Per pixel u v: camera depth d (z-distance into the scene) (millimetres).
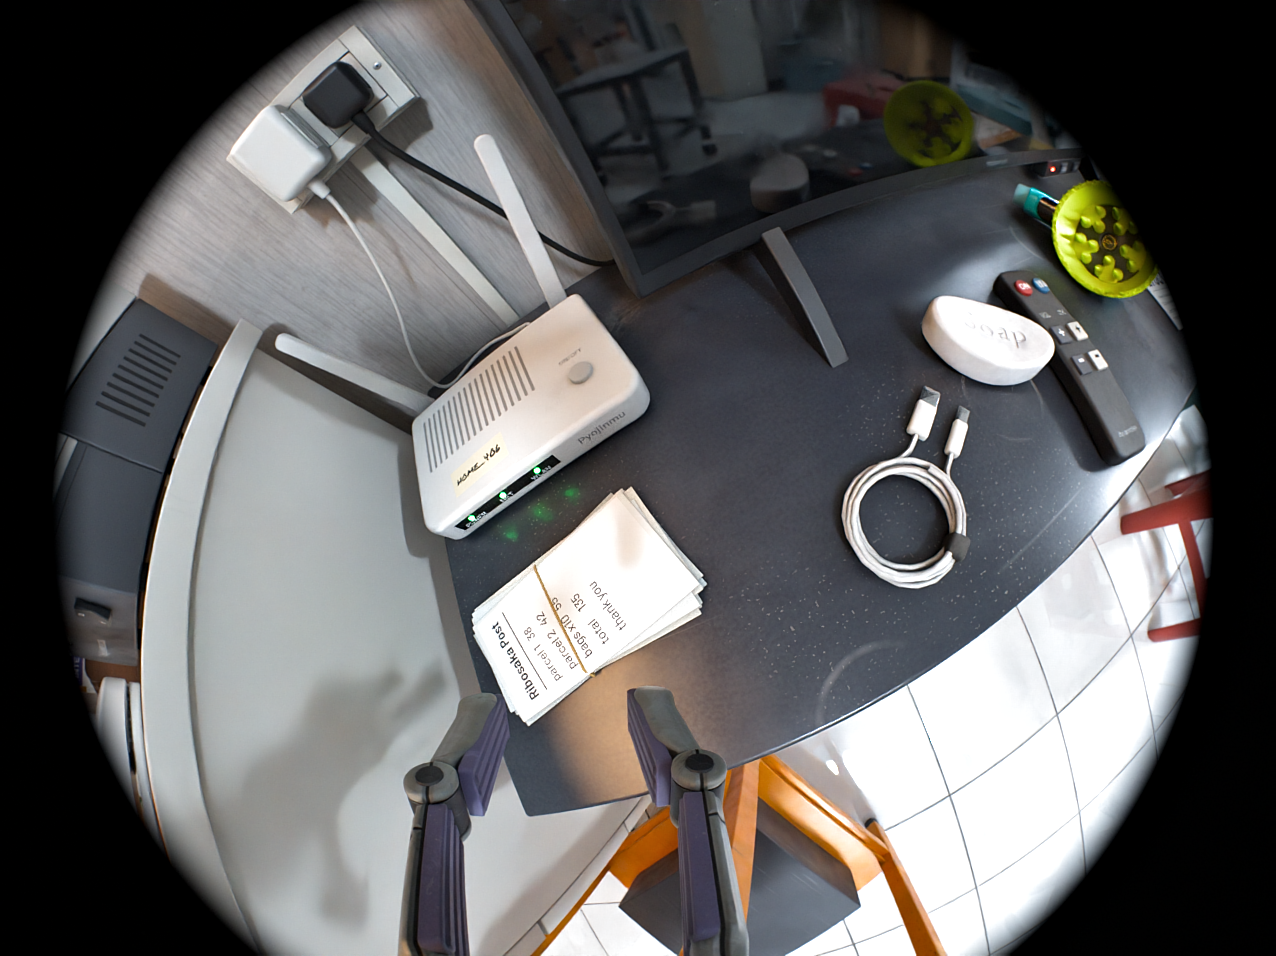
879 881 410
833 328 191
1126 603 340
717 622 185
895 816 454
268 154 83
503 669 211
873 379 188
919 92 85
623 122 101
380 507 281
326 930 67
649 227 154
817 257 225
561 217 267
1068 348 123
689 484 212
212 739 83
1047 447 135
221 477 143
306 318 230
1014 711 420
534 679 202
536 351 243
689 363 236
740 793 314
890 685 145
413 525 313
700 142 117
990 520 144
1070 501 122
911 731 501
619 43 68
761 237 177
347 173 151
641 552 201
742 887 174
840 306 208
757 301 231
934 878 363
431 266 257
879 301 198
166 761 53
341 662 181
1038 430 139
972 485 152
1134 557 348
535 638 209
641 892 376
